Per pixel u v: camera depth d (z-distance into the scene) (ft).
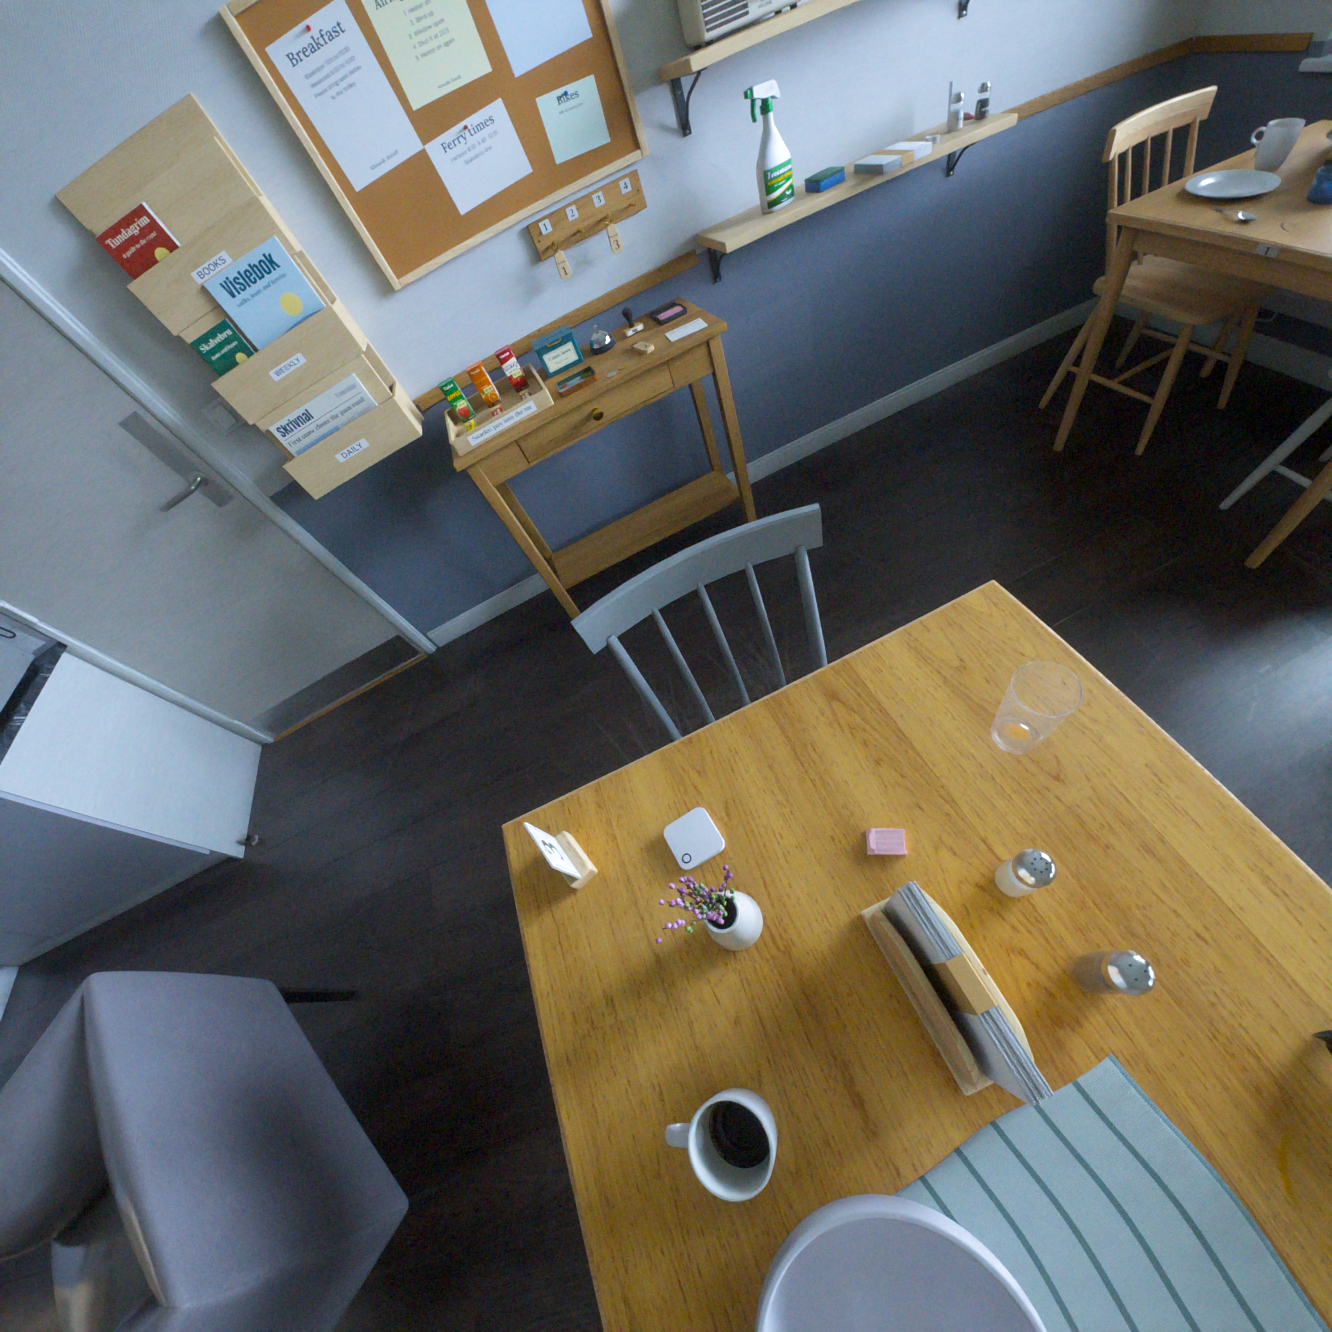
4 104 2.410
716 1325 1.185
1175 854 1.410
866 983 1.532
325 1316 2.310
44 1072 2.534
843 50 3.573
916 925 1.267
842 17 3.408
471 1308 3.004
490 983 4.264
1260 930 1.237
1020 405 5.881
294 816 6.220
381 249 3.675
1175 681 3.683
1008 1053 1.032
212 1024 3.010
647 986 1.744
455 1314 3.006
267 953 5.201
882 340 5.727
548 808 2.284
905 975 1.462
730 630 5.497
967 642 2.035
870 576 5.261
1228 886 1.318
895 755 1.894
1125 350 5.436
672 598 2.545
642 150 3.704
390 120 3.130
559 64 3.185
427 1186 3.514
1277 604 3.676
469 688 6.381
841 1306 1.113
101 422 3.789
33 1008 5.973
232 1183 2.167
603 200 3.900
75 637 5.024
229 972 5.227
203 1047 2.801
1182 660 3.742
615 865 2.034
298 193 3.274
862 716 2.024
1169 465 4.720
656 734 5.101
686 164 3.907
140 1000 2.817
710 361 4.269
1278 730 3.243
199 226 3.152
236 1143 2.372
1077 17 3.728
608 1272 1.321
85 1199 2.647
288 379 3.838
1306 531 3.879
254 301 3.463
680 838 1.973
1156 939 1.322
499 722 5.896
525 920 2.028
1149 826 1.475
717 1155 1.313
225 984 3.447
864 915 1.612
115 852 5.118
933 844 1.684
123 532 4.475
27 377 3.380
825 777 1.943
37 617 4.711
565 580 5.875
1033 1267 1.054
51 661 4.841
